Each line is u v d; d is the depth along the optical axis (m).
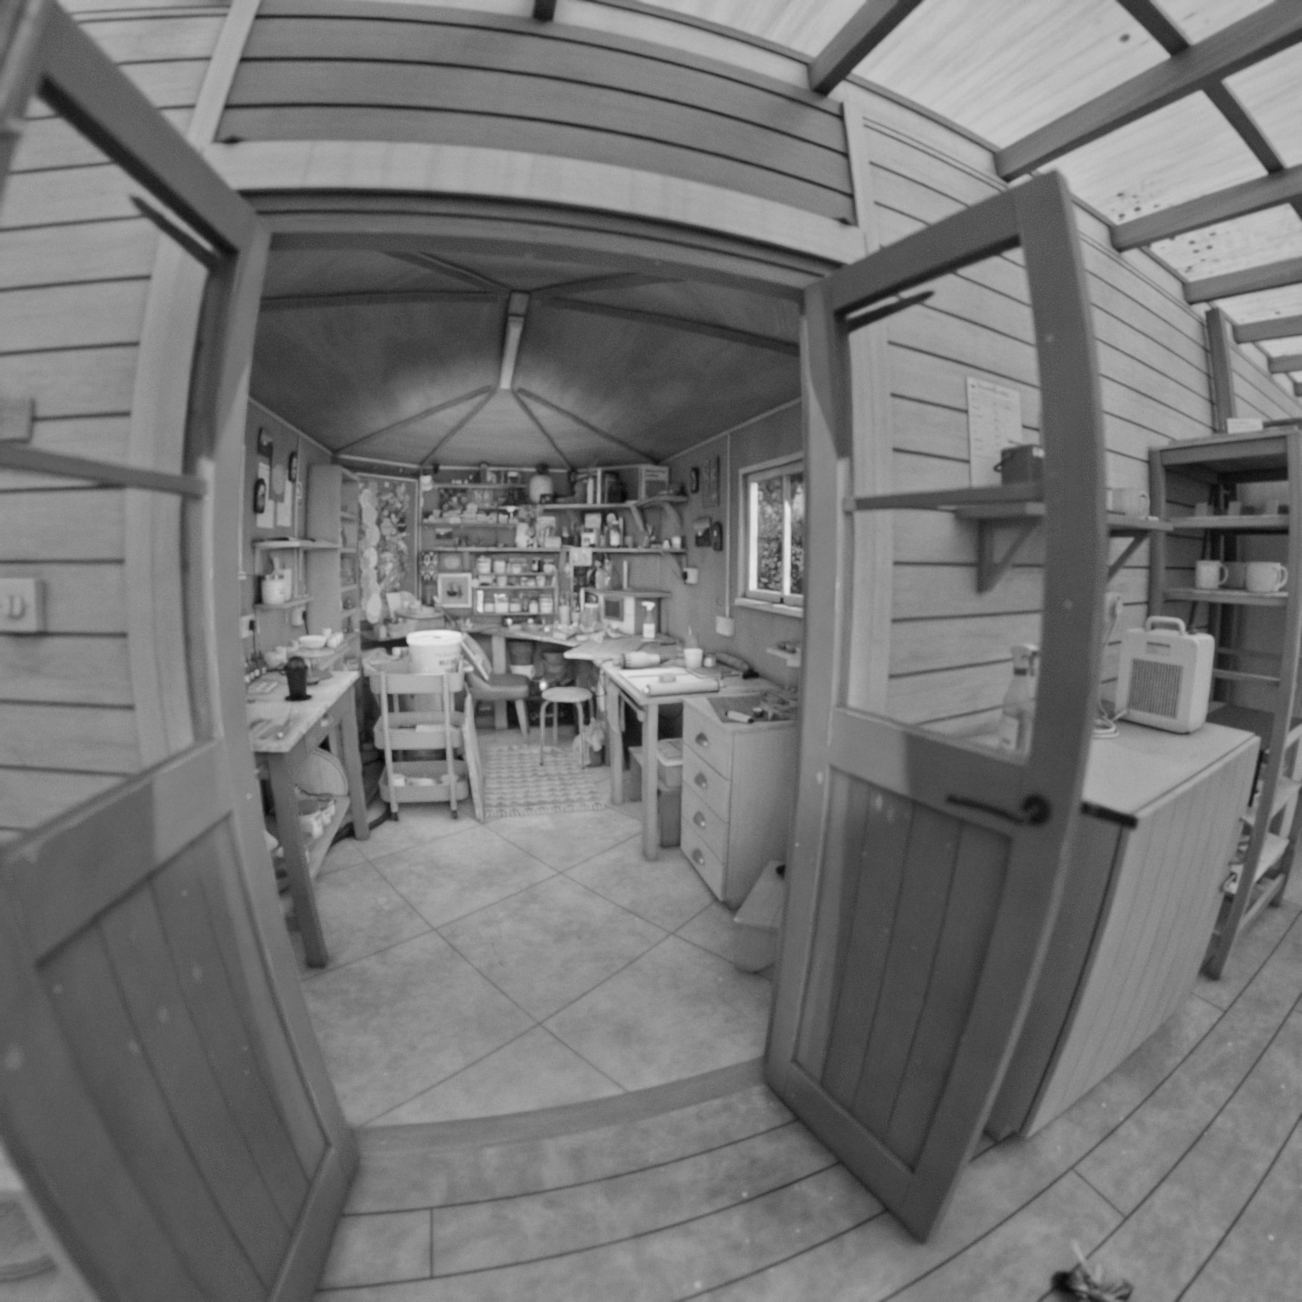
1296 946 1.071
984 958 0.657
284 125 0.694
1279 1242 0.411
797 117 1.006
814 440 1.001
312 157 0.703
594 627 4.013
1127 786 0.830
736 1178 0.810
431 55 0.762
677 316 1.902
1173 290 1.608
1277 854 1.226
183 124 0.631
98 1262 0.225
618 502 4.069
